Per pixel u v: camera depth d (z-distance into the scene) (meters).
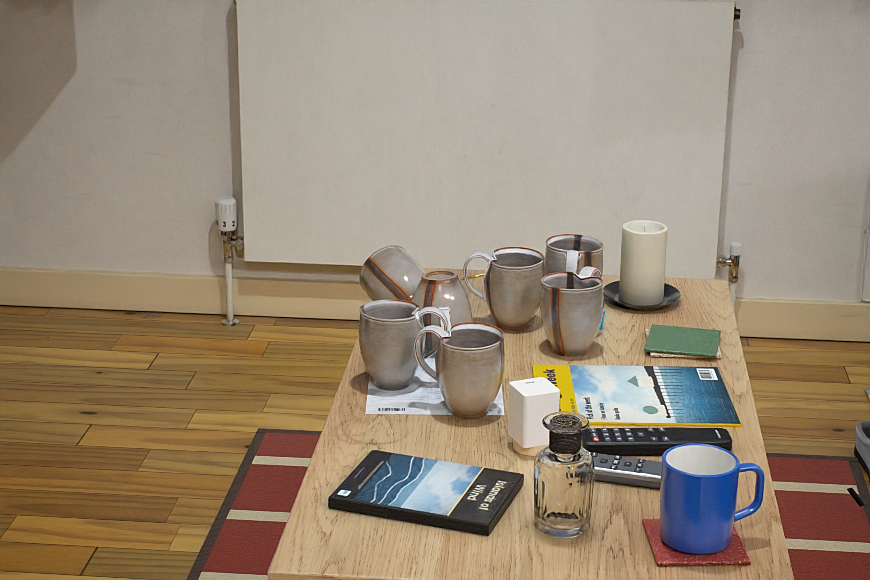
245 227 3.465
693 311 2.455
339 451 1.979
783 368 3.352
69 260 3.608
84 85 3.469
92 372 3.291
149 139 3.497
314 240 3.460
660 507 1.752
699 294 2.527
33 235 3.595
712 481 1.700
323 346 3.439
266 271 3.574
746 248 3.459
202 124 3.475
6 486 2.807
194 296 3.594
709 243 3.385
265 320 3.581
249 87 3.361
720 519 1.720
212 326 3.542
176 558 2.577
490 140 3.353
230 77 3.435
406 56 3.309
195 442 2.984
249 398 3.176
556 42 3.272
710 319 2.424
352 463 1.948
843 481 2.852
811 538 2.653
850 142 3.363
